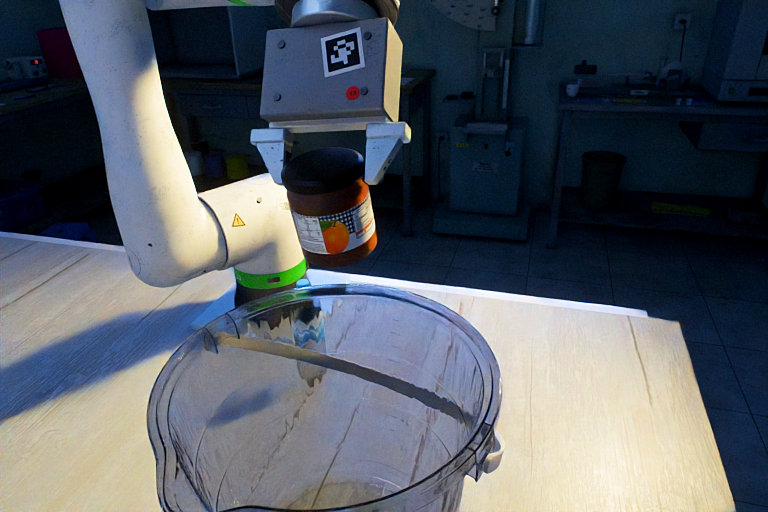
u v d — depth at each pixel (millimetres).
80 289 1173
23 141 3518
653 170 3235
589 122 3216
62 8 710
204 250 868
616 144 3229
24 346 995
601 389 848
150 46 760
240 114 3199
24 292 1169
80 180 3768
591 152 3082
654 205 3034
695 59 2923
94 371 925
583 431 773
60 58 3423
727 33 2498
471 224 3136
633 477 701
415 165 3647
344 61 414
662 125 3113
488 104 3081
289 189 412
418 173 3667
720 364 2131
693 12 2832
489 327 1003
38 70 3235
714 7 2798
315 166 421
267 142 442
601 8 2941
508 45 2914
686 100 2643
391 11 438
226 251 906
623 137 3200
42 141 3650
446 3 2895
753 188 3125
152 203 797
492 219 3156
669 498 672
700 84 2863
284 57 430
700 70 2939
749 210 2974
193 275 883
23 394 878
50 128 3698
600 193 2991
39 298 1145
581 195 3092
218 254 890
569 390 848
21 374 924
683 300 2541
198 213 864
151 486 711
